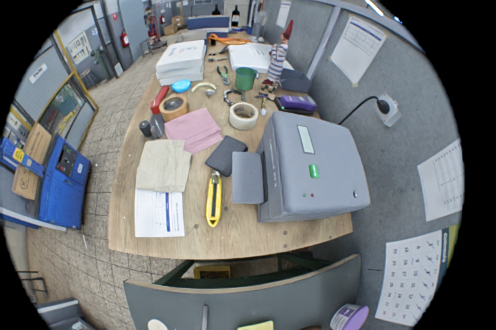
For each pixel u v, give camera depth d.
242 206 0.382
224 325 0.236
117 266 0.955
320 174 0.217
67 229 0.948
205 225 0.360
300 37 0.498
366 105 0.295
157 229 0.345
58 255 0.757
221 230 0.358
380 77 0.180
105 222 1.084
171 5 2.312
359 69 0.253
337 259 0.469
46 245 0.707
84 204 1.105
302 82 0.516
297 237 0.361
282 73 0.567
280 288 0.278
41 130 0.346
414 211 0.141
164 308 0.240
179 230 0.350
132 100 1.649
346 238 0.440
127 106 1.605
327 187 0.210
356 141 0.388
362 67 0.234
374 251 0.278
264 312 0.254
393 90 0.152
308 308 0.253
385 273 0.193
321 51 0.390
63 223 0.647
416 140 0.123
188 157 0.402
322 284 0.279
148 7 1.912
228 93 0.522
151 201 0.368
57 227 0.774
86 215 1.069
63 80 0.557
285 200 0.208
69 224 0.734
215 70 0.593
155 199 0.371
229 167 0.395
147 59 2.204
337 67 0.361
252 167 0.341
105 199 1.161
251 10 1.313
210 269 0.795
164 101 0.430
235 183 0.325
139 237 0.332
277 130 0.246
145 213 0.356
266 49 0.701
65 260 0.779
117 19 0.743
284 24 0.573
